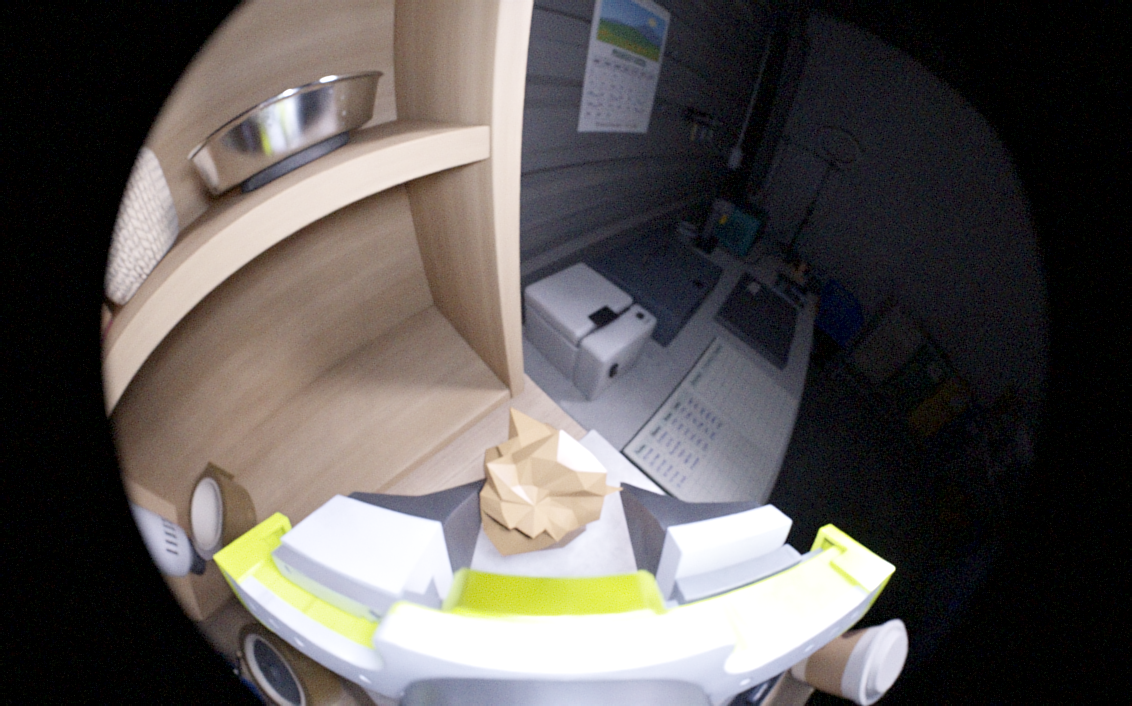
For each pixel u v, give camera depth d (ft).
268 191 0.196
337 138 0.297
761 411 1.647
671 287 1.946
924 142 1.690
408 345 1.013
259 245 0.188
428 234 0.797
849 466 3.763
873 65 1.579
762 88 2.563
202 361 0.353
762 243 4.716
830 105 3.070
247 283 0.449
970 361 2.277
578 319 1.411
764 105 3.020
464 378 0.959
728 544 0.179
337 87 0.197
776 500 3.417
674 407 1.613
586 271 1.681
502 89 0.314
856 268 4.604
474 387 0.942
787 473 3.728
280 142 0.176
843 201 4.127
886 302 3.958
